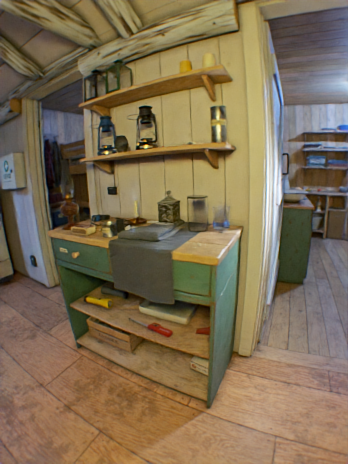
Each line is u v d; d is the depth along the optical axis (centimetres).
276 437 75.2
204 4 86.0
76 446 73.6
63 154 344.6
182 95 112.9
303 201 223.3
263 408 90.2
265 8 84.9
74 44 123.5
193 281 81.3
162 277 84.5
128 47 107.2
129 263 91.8
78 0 93.7
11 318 163.0
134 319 117.4
